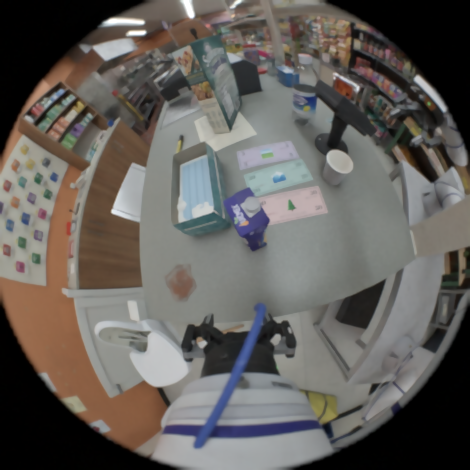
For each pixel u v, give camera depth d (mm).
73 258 678
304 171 306
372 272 215
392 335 243
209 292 299
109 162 1122
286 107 372
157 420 532
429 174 569
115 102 1405
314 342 910
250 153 354
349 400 470
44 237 500
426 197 266
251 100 421
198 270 317
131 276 1225
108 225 1080
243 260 297
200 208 287
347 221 256
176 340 643
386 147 1051
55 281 547
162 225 374
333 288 236
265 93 418
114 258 1077
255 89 421
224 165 366
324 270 250
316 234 270
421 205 303
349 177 273
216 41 159
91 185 901
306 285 253
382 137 935
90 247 838
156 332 533
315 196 287
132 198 644
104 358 521
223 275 301
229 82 298
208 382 57
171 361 478
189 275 320
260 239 190
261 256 290
